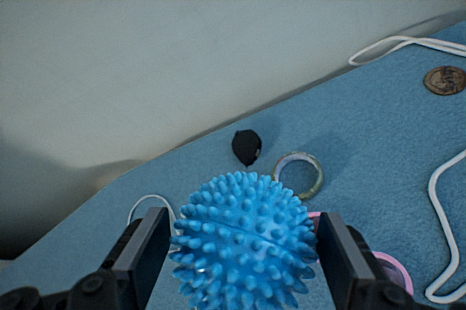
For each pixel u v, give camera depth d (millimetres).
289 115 437
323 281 313
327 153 382
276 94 517
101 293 70
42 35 327
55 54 351
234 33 385
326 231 104
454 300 260
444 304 265
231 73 447
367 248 96
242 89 485
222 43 395
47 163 536
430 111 353
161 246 106
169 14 341
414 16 433
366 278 78
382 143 359
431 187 306
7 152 484
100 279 72
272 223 102
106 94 425
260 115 460
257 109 543
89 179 619
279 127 434
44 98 405
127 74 402
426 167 325
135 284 81
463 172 308
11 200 619
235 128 469
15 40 325
